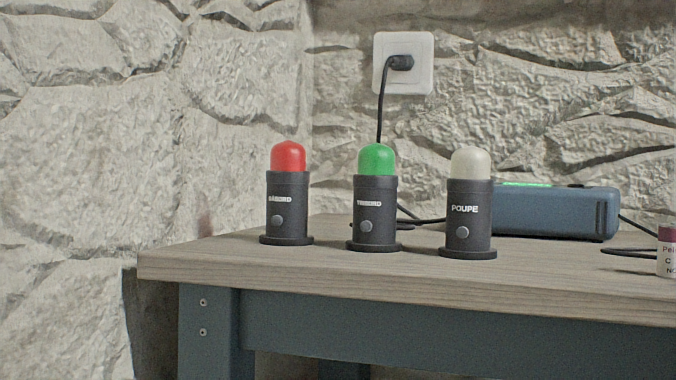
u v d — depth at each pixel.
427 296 0.811
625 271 0.862
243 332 0.926
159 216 0.989
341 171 1.368
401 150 1.334
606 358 0.804
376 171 0.949
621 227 1.233
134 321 0.952
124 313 0.934
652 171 1.216
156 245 0.986
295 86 1.316
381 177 0.946
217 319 0.919
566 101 1.250
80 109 0.851
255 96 1.195
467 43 1.293
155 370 0.995
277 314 0.912
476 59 1.289
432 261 0.896
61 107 0.825
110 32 0.890
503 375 0.836
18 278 0.782
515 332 0.830
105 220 0.896
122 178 0.920
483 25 1.284
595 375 0.808
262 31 1.206
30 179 0.790
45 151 0.807
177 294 1.032
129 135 0.928
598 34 1.231
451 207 0.923
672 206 1.209
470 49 1.292
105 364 0.907
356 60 1.351
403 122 1.331
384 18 1.333
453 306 0.803
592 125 1.239
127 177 0.928
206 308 0.922
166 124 0.993
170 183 1.007
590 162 1.243
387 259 0.902
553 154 1.259
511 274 0.828
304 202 0.993
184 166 1.033
